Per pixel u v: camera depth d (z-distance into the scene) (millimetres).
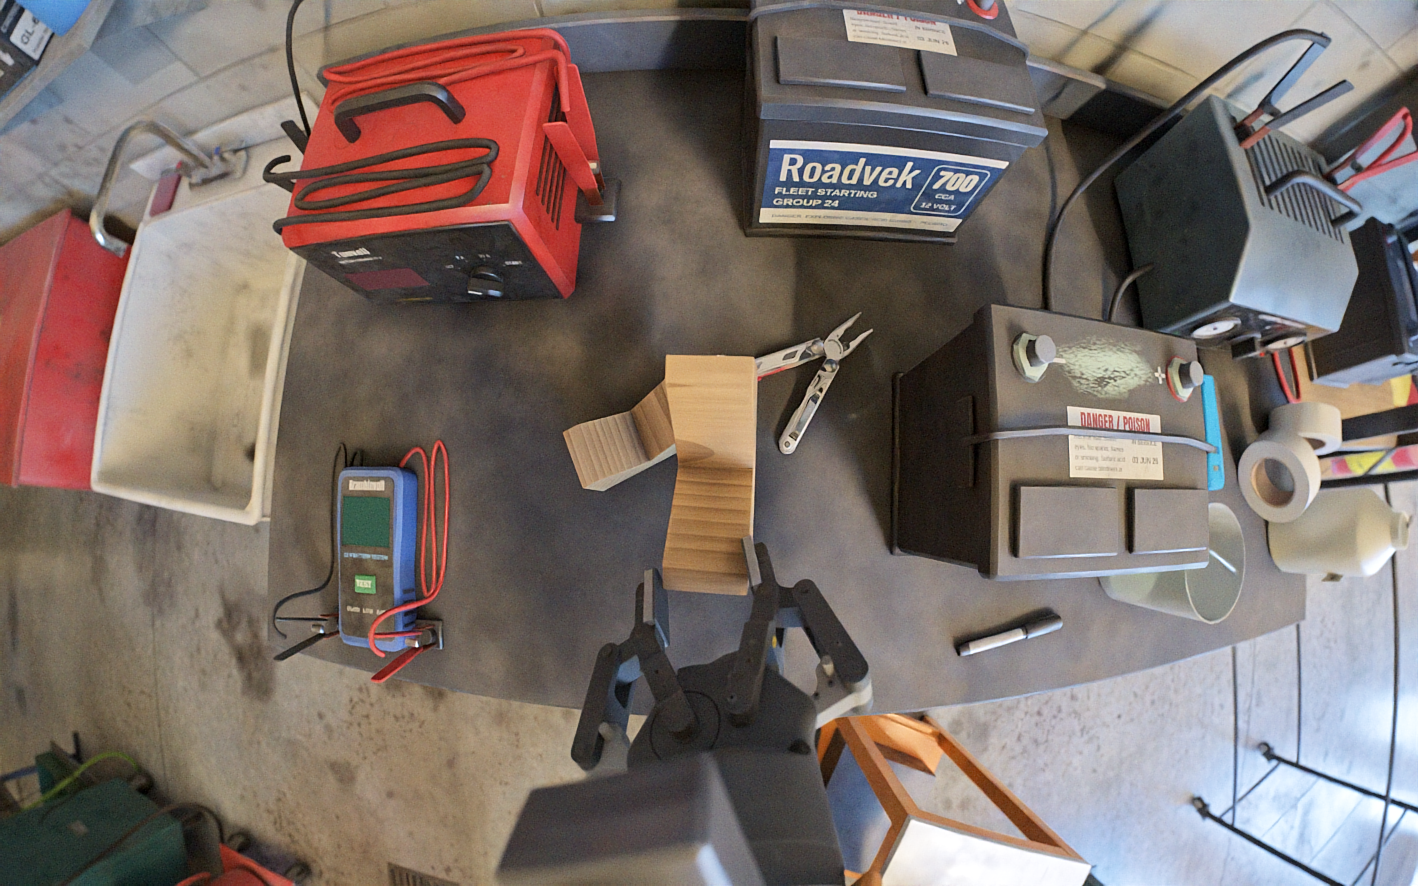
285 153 603
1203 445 280
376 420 497
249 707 1249
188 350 749
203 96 484
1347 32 266
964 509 333
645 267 522
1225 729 1232
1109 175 551
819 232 515
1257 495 457
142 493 517
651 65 554
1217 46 391
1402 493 1354
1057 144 555
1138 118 516
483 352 508
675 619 469
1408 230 473
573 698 456
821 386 487
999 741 1265
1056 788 1233
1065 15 438
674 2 501
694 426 285
